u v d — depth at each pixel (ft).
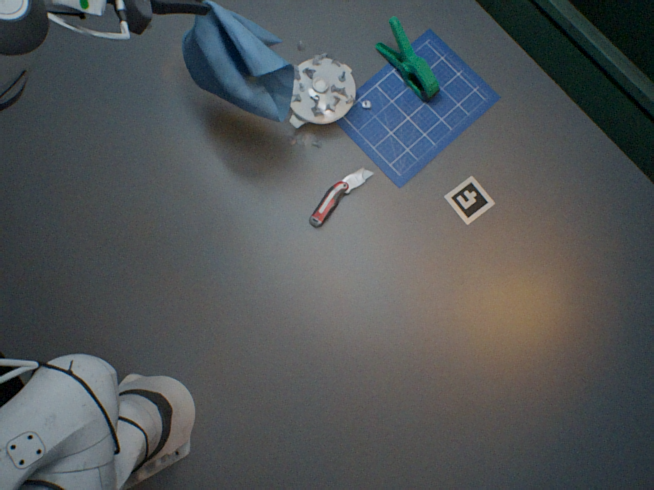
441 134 3.428
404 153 3.403
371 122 3.441
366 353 3.176
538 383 3.148
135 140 3.421
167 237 3.303
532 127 3.448
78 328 3.197
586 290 3.252
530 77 3.514
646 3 4.881
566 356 3.178
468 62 3.532
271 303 3.229
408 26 3.580
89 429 1.924
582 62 3.629
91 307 3.220
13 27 1.502
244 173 3.382
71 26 1.818
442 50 3.538
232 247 3.293
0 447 1.656
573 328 3.209
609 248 3.301
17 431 1.730
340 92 3.193
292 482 3.040
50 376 1.934
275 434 3.088
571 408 3.122
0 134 3.424
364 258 3.283
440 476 3.049
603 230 3.323
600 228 3.325
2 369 5.826
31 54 1.599
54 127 3.435
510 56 3.542
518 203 3.353
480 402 3.126
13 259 3.273
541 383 3.148
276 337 3.191
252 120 3.450
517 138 3.434
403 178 3.372
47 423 1.804
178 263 3.273
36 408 1.826
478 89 3.487
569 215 3.340
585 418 3.112
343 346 3.183
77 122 3.442
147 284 3.248
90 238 3.300
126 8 1.933
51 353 3.169
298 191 3.362
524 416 3.112
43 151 3.404
